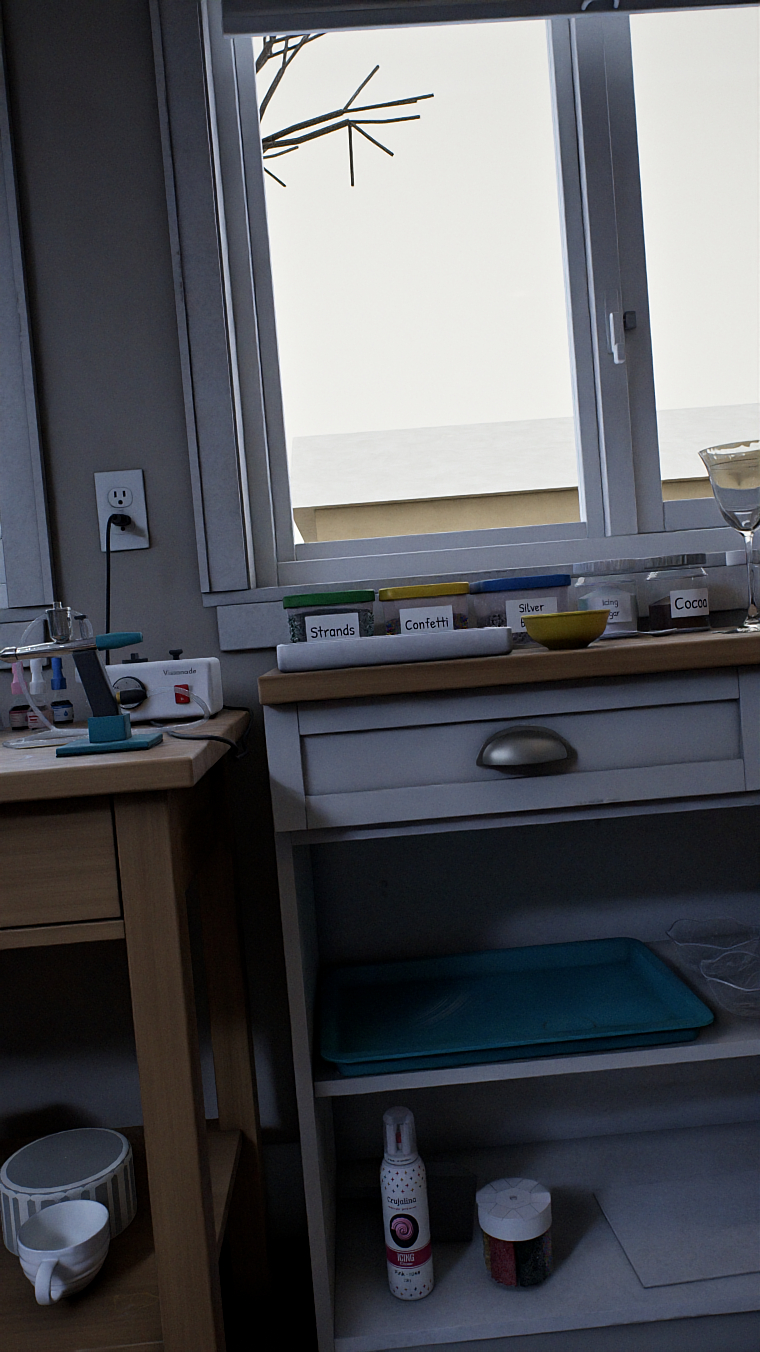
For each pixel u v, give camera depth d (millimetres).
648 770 1096
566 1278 1198
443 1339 1132
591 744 1100
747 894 1512
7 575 1469
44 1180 1135
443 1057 1131
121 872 934
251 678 1499
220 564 1478
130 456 1479
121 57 1456
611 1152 1468
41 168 1458
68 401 1473
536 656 1061
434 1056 1130
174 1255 949
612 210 1596
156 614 1490
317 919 1489
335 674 1054
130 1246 1125
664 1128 1522
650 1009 1247
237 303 1580
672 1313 1141
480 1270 1226
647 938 1509
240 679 1498
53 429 1474
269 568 1598
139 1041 940
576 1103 1515
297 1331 1317
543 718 1097
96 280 1468
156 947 937
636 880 1505
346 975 1408
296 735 1080
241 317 1581
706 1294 1151
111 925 940
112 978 1509
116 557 1484
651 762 1104
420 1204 1181
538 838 1497
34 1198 1111
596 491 1643
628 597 1357
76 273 1466
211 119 1474
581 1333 1189
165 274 1471
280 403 1618
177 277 1454
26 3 1448
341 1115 1502
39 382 1470
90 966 1507
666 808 1118
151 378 1476
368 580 1495
